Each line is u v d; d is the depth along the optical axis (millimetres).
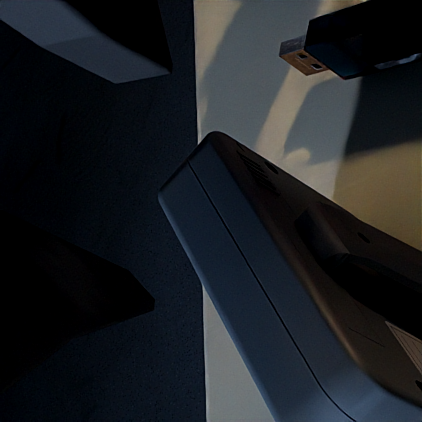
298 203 234
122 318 133
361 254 205
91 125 2155
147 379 1728
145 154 1982
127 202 1962
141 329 1789
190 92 1959
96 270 121
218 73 337
